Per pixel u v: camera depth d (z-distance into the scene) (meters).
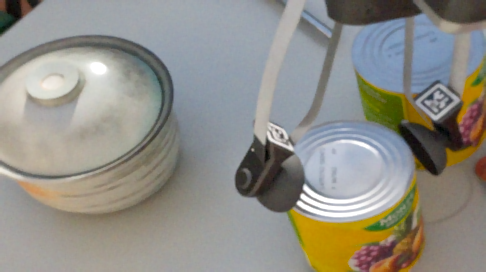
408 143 0.611
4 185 0.742
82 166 0.630
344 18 0.489
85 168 0.630
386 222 0.570
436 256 0.644
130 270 0.680
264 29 0.784
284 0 0.779
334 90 0.737
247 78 0.759
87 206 0.671
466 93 0.614
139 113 0.639
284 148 0.533
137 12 0.820
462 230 0.652
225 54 0.777
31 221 0.719
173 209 0.702
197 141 0.733
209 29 0.795
